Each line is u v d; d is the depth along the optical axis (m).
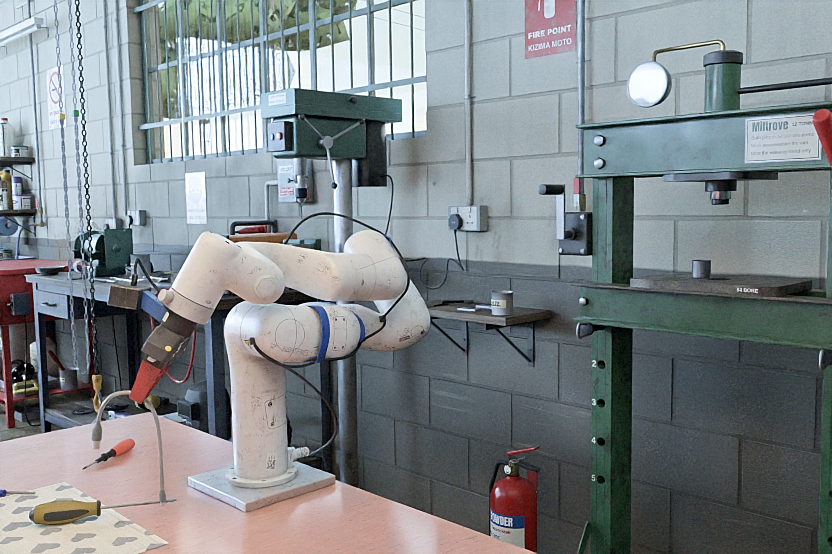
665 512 2.417
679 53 2.276
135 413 4.348
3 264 5.052
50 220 5.706
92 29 4.985
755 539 2.225
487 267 2.843
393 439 3.269
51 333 5.779
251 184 3.864
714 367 2.272
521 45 2.666
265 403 1.390
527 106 2.666
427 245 3.048
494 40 2.749
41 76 5.623
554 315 2.654
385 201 3.197
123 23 4.682
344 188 2.968
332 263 1.383
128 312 4.340
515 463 2.521
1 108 6.247
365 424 3.389
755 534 2.224
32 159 5.806
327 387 3.528
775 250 2.127
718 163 1.789
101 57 4.923
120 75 4.741
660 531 2.434
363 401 3.392
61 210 5.549
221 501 1.369
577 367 2.603
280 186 3.534
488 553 1.149
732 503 2.265
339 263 1.384
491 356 2.862
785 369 2.136
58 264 4.971
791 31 2.057
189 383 4.445
